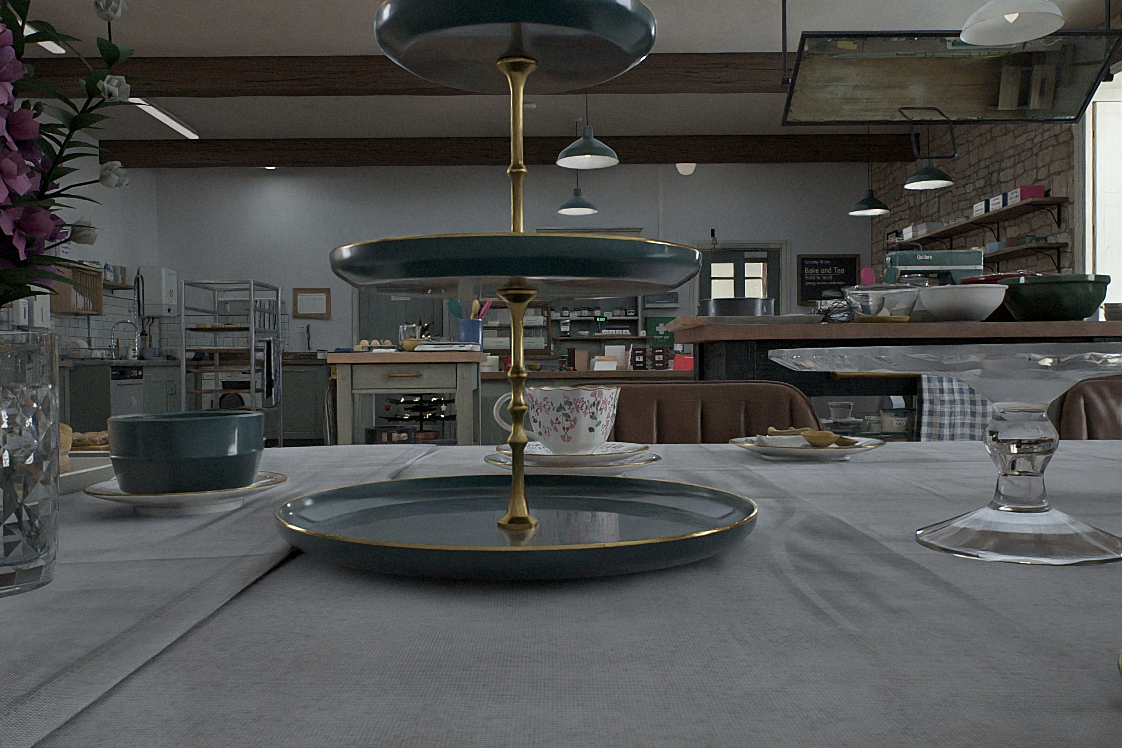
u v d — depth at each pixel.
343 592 0.429
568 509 0.604
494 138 8.781
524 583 0.445
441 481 0.663
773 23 5.896
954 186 8.075
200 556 0.504
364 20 5.778
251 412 0.721
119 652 0.332
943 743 0.256
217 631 0.368
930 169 6.973
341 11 5.627
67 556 0.517
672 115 8.080
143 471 0.640
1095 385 1.402
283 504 0.536
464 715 0.279
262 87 6.429
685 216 10.098
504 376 5.713
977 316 2.563
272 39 6.100
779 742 0.257
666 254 0.473
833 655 0.333
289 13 5.651
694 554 0.445
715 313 2.579
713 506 0.587
